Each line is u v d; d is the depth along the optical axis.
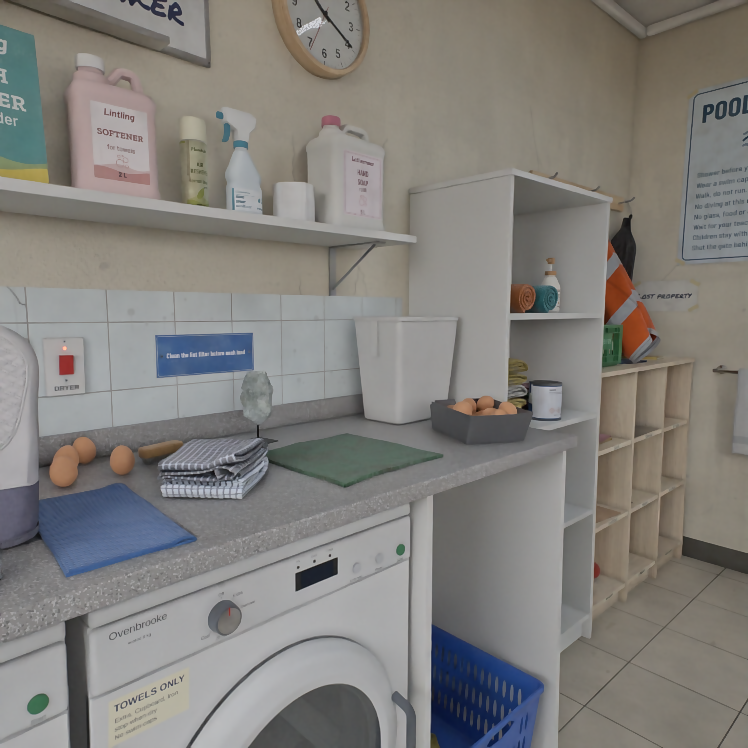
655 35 2.881
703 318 2.809
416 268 1.884
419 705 1.197
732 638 2.227
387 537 1.108
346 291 1.730
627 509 2.430
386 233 1.490
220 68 1.400
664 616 2.372
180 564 0.753
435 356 1.670
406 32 1.817
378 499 1.000
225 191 1.432
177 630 0.820
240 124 1.298
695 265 2.817
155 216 1.147
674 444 2.889
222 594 0.865
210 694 0.873
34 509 0.805
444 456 1.270
